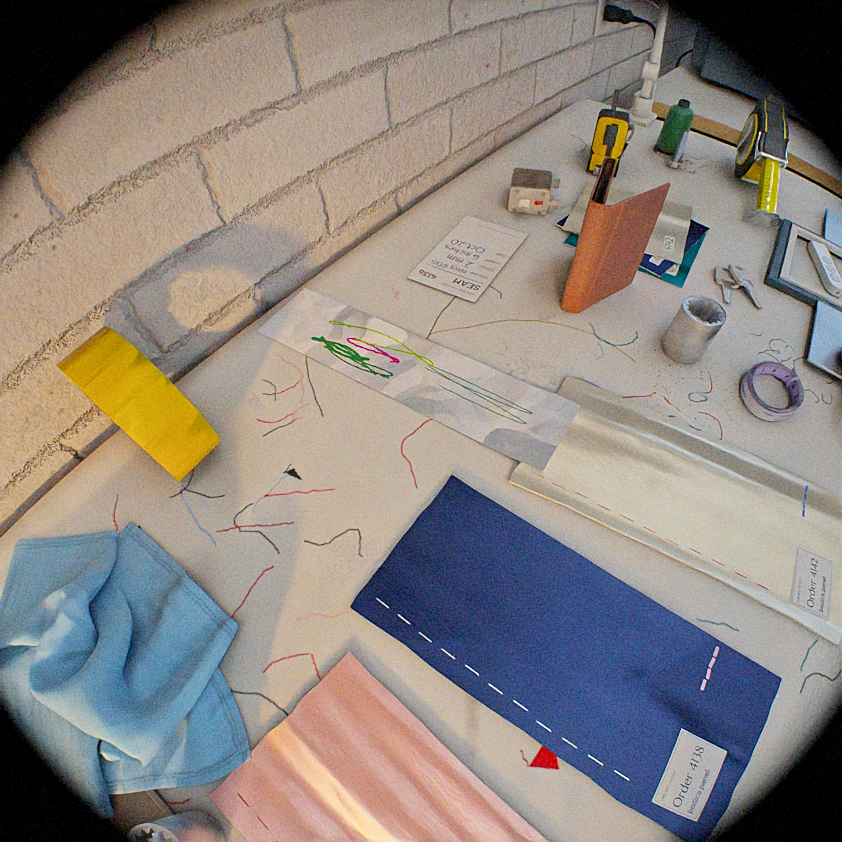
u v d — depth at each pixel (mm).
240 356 376
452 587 262
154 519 296
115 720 190
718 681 224
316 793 206
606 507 285
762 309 385
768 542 265
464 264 430
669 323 377
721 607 249
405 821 198
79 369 229
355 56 345
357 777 210
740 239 447
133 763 198
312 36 305
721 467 296
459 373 353
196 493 306
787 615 240
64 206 241
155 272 318
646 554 270
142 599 264
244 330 393
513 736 220
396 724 223
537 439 314
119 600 257
